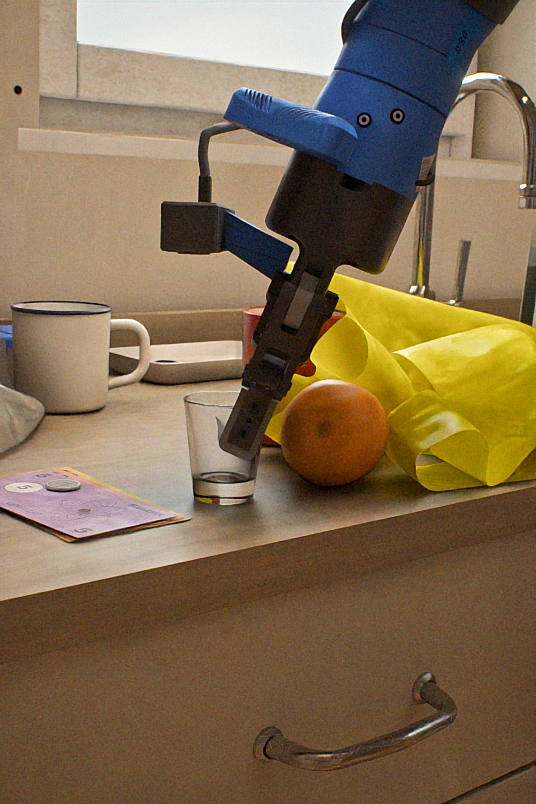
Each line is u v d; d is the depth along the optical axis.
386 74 0.592
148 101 1.299
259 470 0.736
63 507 0.624
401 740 0.630
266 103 0.586
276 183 1.309
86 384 0.891
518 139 1.634
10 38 1.073
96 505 0.631
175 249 0.582
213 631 0.588
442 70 0.596
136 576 0.531
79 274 1.163
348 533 0.619
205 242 0.581
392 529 0.641
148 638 0.561
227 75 1.364
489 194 1.552
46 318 0.870
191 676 0.583
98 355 0.896
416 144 0.602
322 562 0.610
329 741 0.659
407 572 0.679
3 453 0.755
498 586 0.740
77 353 0.881
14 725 0.519
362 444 0.671
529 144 1.154
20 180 1.104
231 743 0.609
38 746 0.530
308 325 0.582
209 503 0.653
